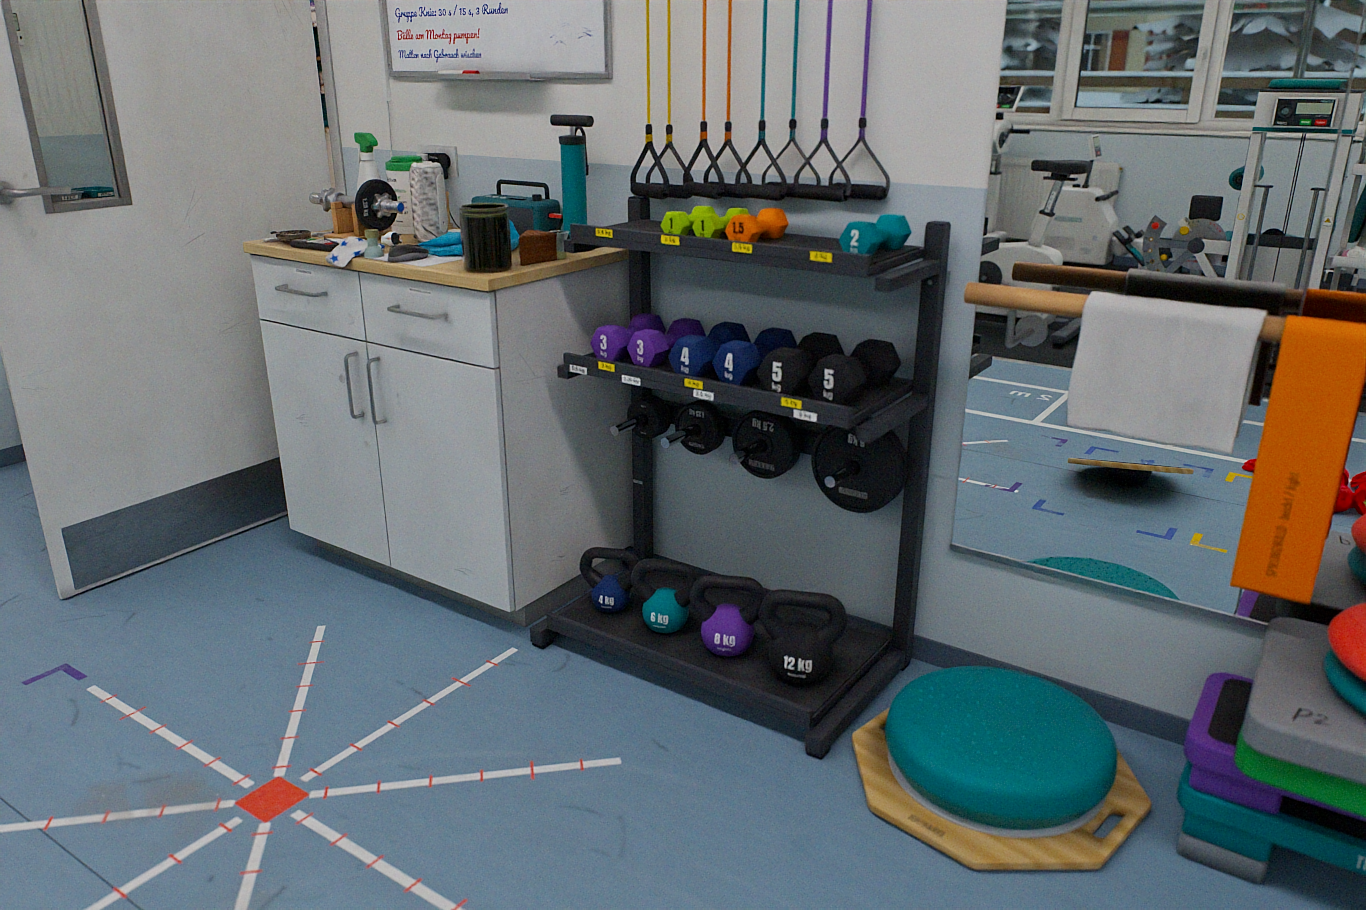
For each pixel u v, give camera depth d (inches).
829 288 92.61
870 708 90.99
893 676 94.44
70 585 109.23
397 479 104.45
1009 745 76.61
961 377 87.97
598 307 101.93
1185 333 70.46
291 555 119.34
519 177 109.53
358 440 106.28
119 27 101.91
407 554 107.19
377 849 74.59
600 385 104.72
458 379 94.87
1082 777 73.98
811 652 87.27
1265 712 65.08
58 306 102.59
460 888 71.06
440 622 105.00
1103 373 74.55
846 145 87.79
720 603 102.60
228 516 122.82
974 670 86.29
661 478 110.48
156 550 116.27
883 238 80.46
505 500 96.62
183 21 106.82
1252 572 72.66
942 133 82.89
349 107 121.27
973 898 70.23
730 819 77.58
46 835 75.96
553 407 99.43
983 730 78.32
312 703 91.65
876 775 80.78
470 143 112.09
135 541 114.04
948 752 76.03
